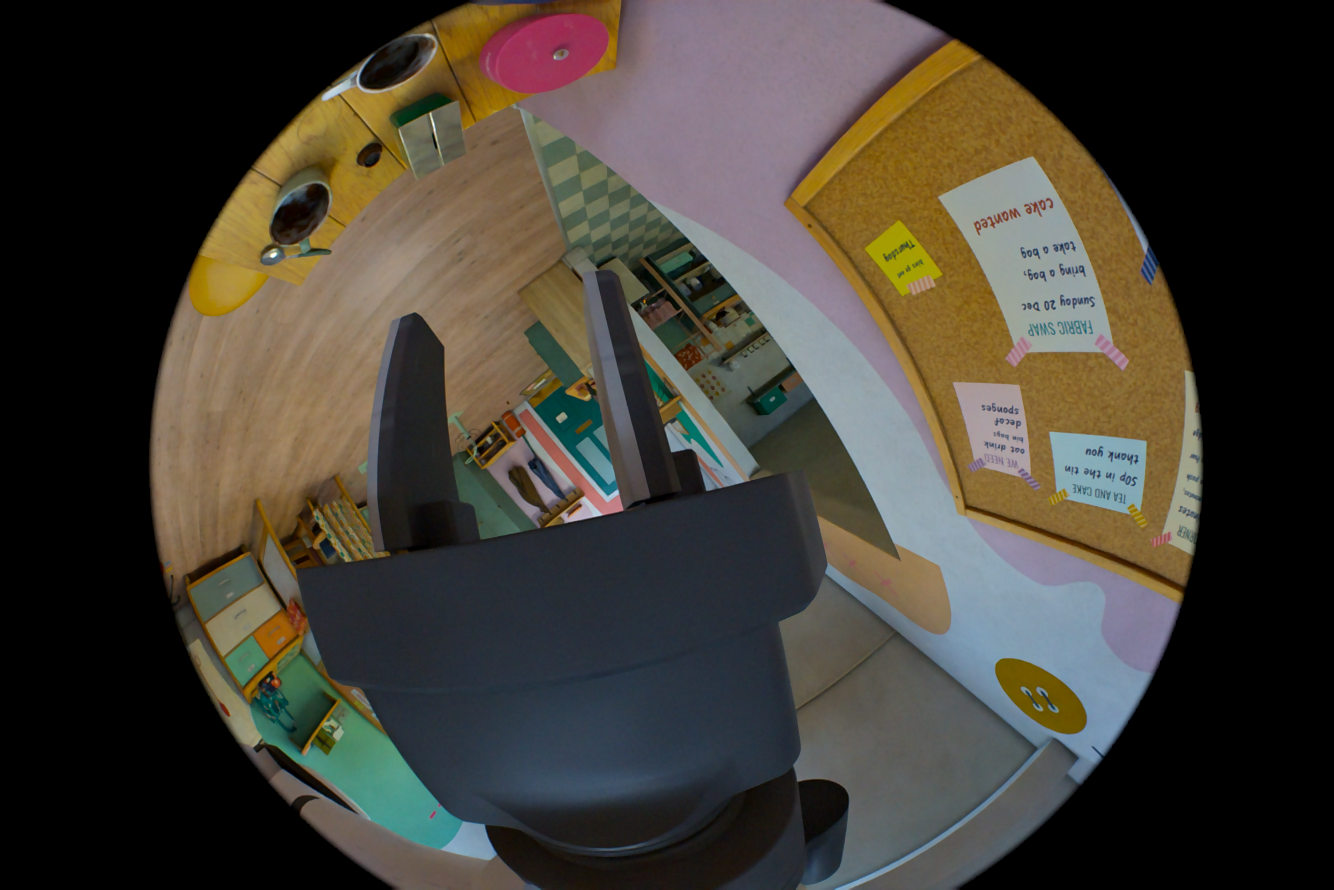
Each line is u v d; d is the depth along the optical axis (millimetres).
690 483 66
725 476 3314
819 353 570
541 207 1217
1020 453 251
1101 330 70
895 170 161
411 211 654
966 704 696
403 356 53
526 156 794
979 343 234
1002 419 258
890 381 444
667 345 3478
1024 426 227
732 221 455
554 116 433
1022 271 126
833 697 1262
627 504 68
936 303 256
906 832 312
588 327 77
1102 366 85
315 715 598
